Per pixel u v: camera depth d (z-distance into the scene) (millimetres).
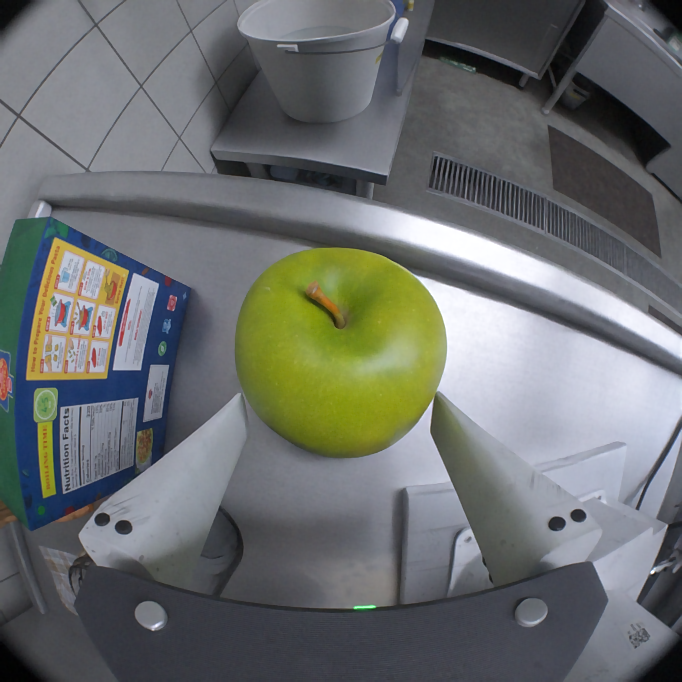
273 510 189
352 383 98
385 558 183
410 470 188
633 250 986
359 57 358
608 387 186
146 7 184
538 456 185
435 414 130
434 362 109
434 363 109
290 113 521
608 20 314
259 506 189
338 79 401
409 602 163
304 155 528
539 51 758
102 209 214
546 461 184
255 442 193
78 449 107
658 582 230
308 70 371
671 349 163
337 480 189
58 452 93
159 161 416
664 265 970
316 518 187
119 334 135
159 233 208
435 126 1057
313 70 371
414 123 1060
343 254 124
